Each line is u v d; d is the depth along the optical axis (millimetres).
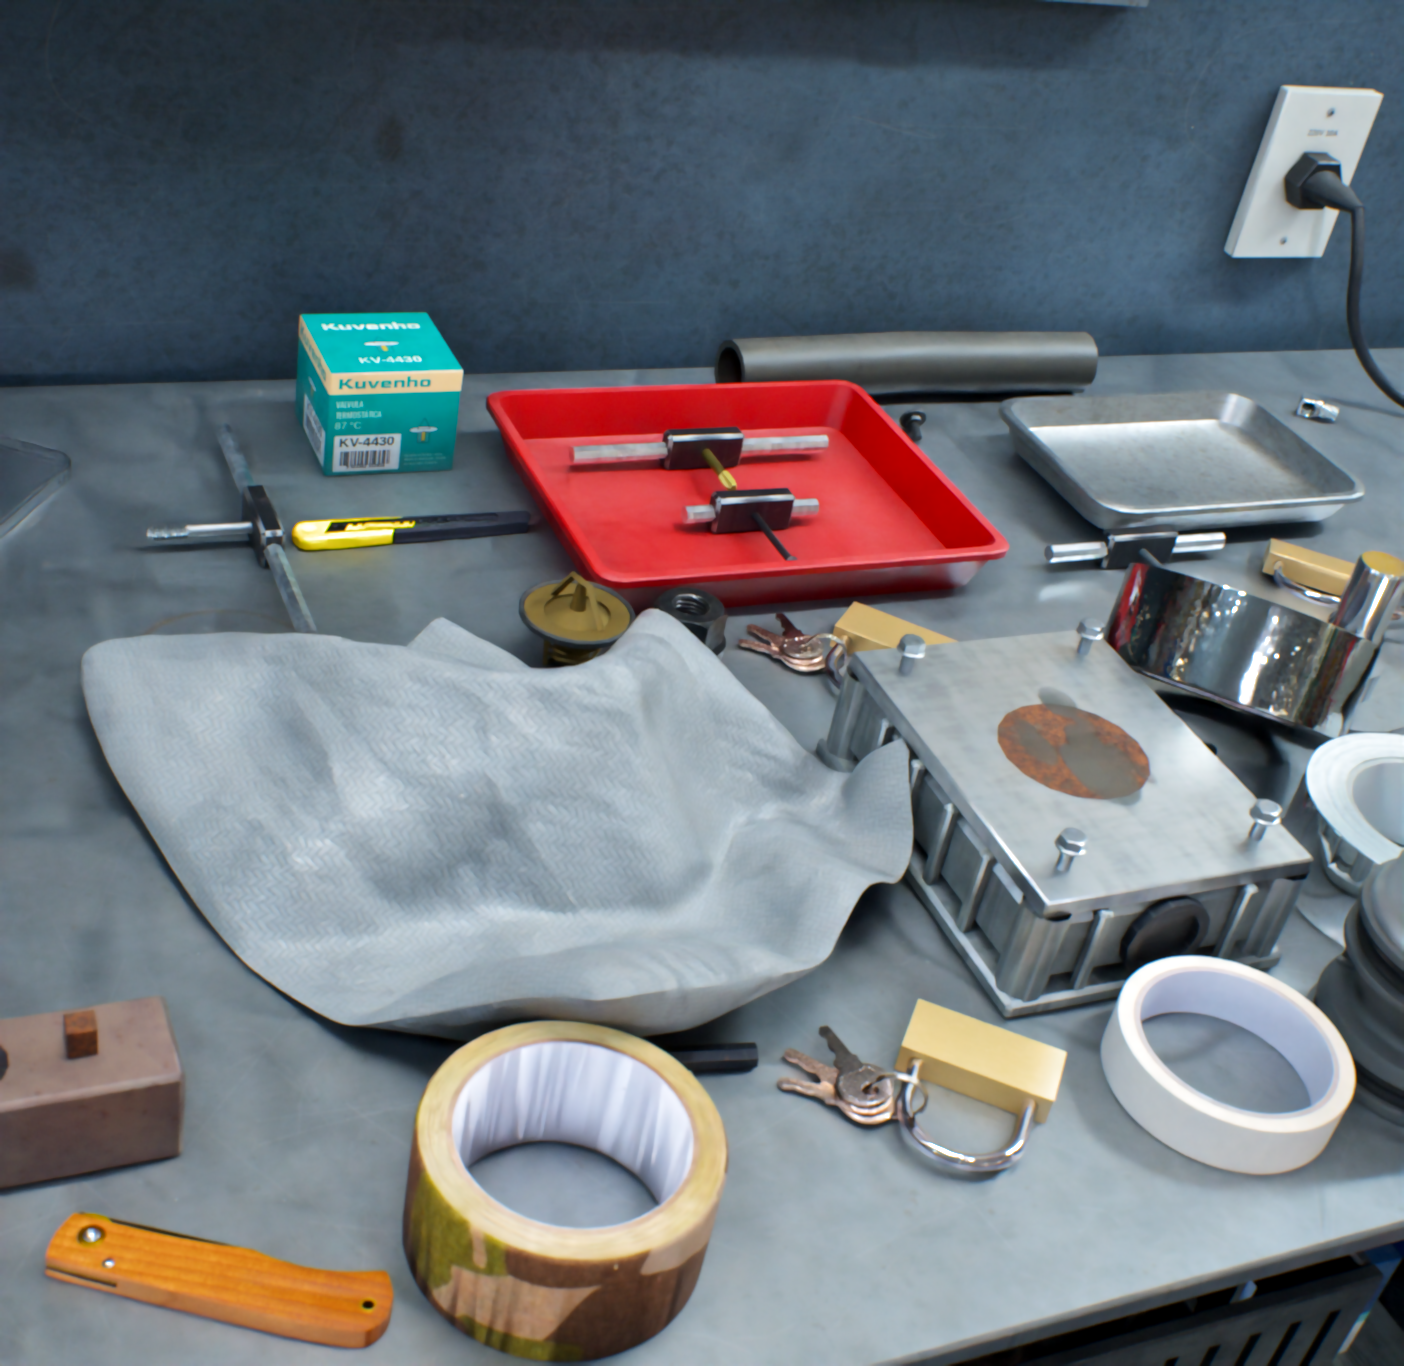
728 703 814
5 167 986
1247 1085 746
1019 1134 691
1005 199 1242
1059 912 729
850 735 857
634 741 755
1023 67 1186
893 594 1011
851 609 966
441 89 1051
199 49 988
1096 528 1112
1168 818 782
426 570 954
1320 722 864
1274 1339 1173
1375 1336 1530
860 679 842
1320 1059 741
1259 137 1292
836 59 1133
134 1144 619
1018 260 1276
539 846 743
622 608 904
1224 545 1122
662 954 655
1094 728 826
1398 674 1003
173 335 1077
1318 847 827
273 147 1034
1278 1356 1196
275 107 1021
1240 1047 763
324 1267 606
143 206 1026
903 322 1270
